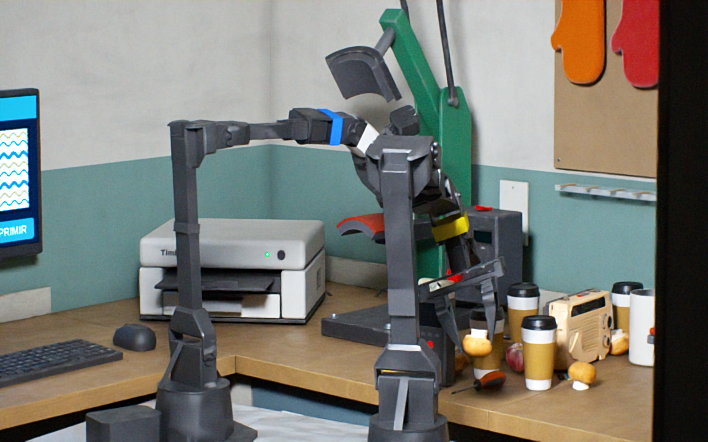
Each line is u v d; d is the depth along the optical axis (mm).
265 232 3745
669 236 1061
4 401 3032
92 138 3854
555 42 3598
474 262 3005
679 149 1052
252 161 4228
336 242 4148
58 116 3779
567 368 3237
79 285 3856
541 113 3706
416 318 2653
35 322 3694
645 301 3257
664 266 1066
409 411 2688
